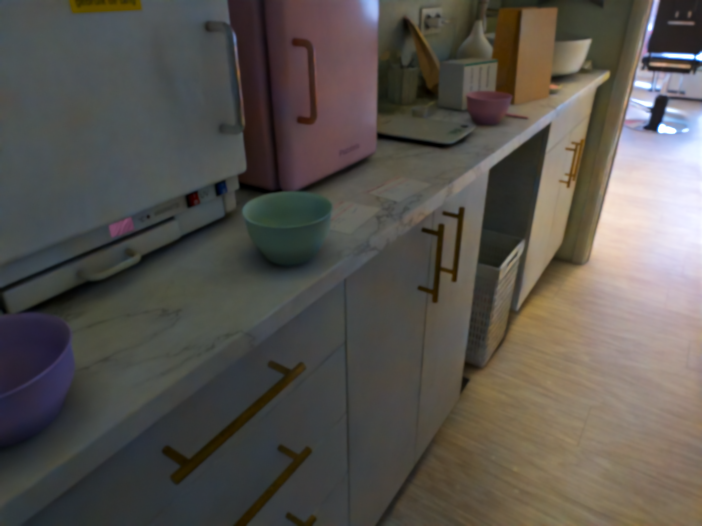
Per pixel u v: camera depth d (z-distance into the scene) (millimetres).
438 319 1162
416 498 1351
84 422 411
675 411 1626
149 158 572
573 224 2416
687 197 3242
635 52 1990
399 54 1479
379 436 1041
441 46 1818
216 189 697
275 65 720
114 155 536
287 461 744
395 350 988
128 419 420
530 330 2003
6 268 496
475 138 1158
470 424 1577
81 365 472
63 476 382
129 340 505
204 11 581
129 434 426
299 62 739
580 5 2034
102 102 510
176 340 505
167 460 528
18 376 437
